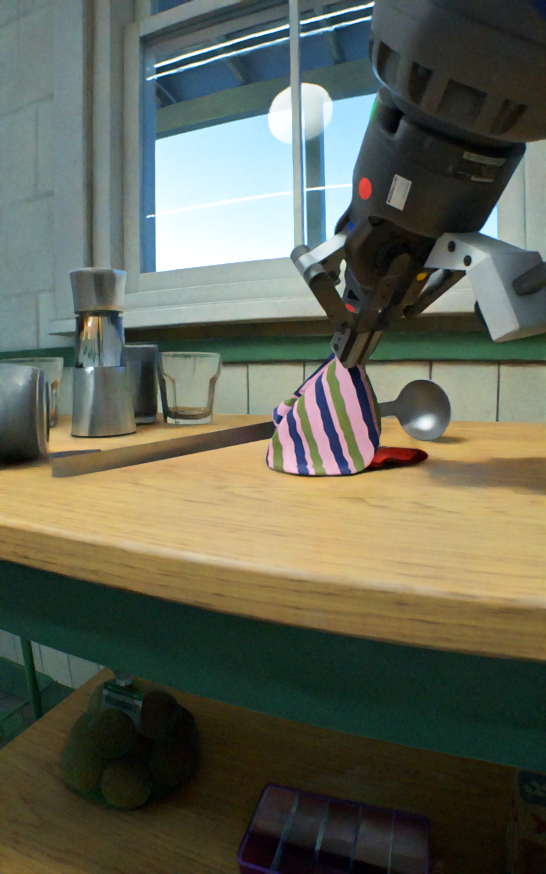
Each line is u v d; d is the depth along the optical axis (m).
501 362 0.653
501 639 0.151
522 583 0.156
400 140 0.197
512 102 0.160
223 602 0.190
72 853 0.475
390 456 0.344
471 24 0.143
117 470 0.353
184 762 0.559
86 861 0.467
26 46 0.908
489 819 0.507
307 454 0.355
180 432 0.554
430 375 0.704
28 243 0.967
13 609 0.289
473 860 0.460
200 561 0.192
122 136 0.915
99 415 0.513
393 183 0.211
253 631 0.222
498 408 0.664
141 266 0.945
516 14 0.137
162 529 0.223
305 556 0.189
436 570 0.171
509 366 0.649
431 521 0.227
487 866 0.453
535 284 0.184
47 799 0.544
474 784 0.559
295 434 0.360
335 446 0.344
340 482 0.309
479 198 0.207
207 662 0.235
